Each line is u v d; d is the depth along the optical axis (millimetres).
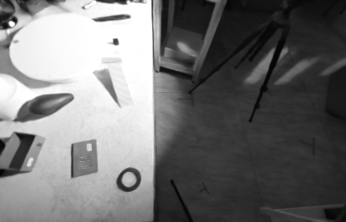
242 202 1120
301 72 1639
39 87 520
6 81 426
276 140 1323
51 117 484
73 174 423
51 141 457
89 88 533
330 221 852
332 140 1364
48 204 398
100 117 497
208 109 1386
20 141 445
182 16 1829
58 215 391
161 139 1249
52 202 400
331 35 1907
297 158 1277
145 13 698
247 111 1409
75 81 539
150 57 605
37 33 538
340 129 1412
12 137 420
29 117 479
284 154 1281
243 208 1105
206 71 1547
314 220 738
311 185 1203
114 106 515
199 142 1264
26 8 614
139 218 401
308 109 1468
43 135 462
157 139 1247
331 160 1293
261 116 1400
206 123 1333
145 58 601
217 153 1241
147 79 565
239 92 1481
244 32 1807
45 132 466
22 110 460
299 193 1173
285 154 1282
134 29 655
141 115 510
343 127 1423
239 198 1128
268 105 1451
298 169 1243
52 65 494
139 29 658
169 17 1371
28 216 385
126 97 521
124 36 636
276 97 1492
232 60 1628
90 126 483
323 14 2041
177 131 1285
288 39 1819
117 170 441
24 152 437
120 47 565
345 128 1420
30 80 527
